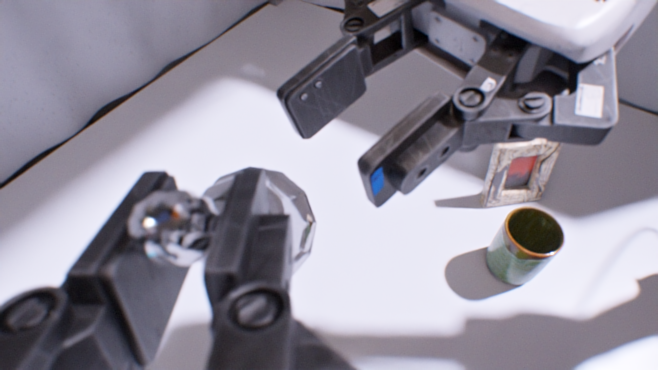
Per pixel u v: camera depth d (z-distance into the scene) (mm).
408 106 748
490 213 591
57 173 653
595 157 660
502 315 493
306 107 159
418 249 554
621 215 585
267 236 87
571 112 130
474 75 137
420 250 553
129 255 75
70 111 689
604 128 125
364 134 701
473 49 159
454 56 177
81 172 653
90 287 68
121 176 646
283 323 60
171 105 759
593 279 521
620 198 605
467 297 509
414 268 536
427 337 478
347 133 703
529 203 602
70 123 697
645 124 711
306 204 189
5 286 524
